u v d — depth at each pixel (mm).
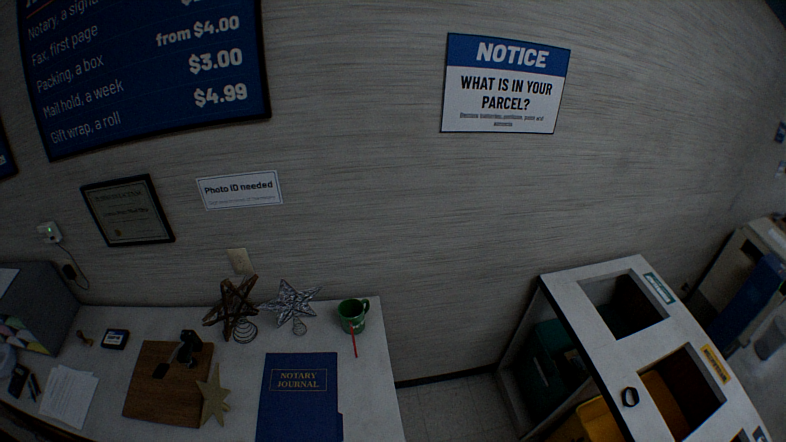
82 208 678
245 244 894
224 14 518
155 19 471
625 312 1391
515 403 1485
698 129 957
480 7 624
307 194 839
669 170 1060
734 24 663
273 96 666
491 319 1387
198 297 988
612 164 977
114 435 526
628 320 1365
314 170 801
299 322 988
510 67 721
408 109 752
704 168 1109
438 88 732
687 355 959
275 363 848
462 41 666
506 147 865
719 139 1018
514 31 668
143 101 571
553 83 763
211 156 713
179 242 839
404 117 763
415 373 1580
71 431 462
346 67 663
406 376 1585
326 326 984
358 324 935
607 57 735
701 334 891
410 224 966
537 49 700
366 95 712
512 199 984
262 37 569
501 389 1622
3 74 330
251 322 949
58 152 546
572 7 639
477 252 1097
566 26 671
